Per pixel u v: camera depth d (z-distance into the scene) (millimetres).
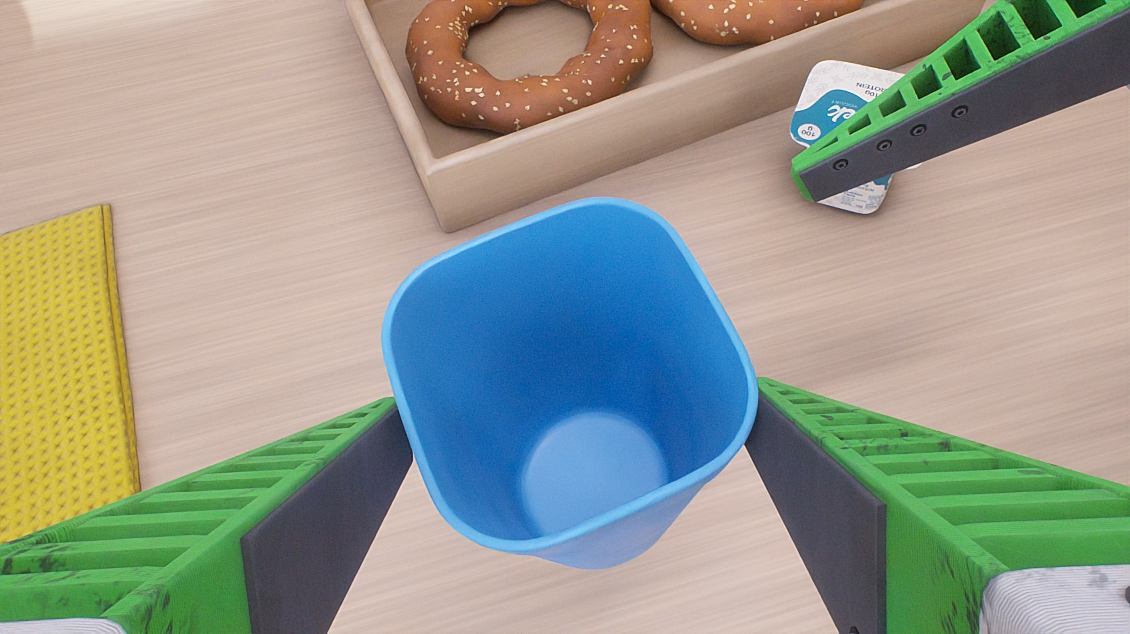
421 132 387
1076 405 355
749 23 446
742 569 324
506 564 328
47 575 77
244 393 373
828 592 107
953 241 402
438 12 454
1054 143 431
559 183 420
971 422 352
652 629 314
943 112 181
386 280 403
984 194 416
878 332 377
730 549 328
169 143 456
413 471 350
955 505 82
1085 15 166
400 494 345
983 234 403
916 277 392
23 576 77
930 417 354
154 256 416
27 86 484
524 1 479
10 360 383
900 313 382
